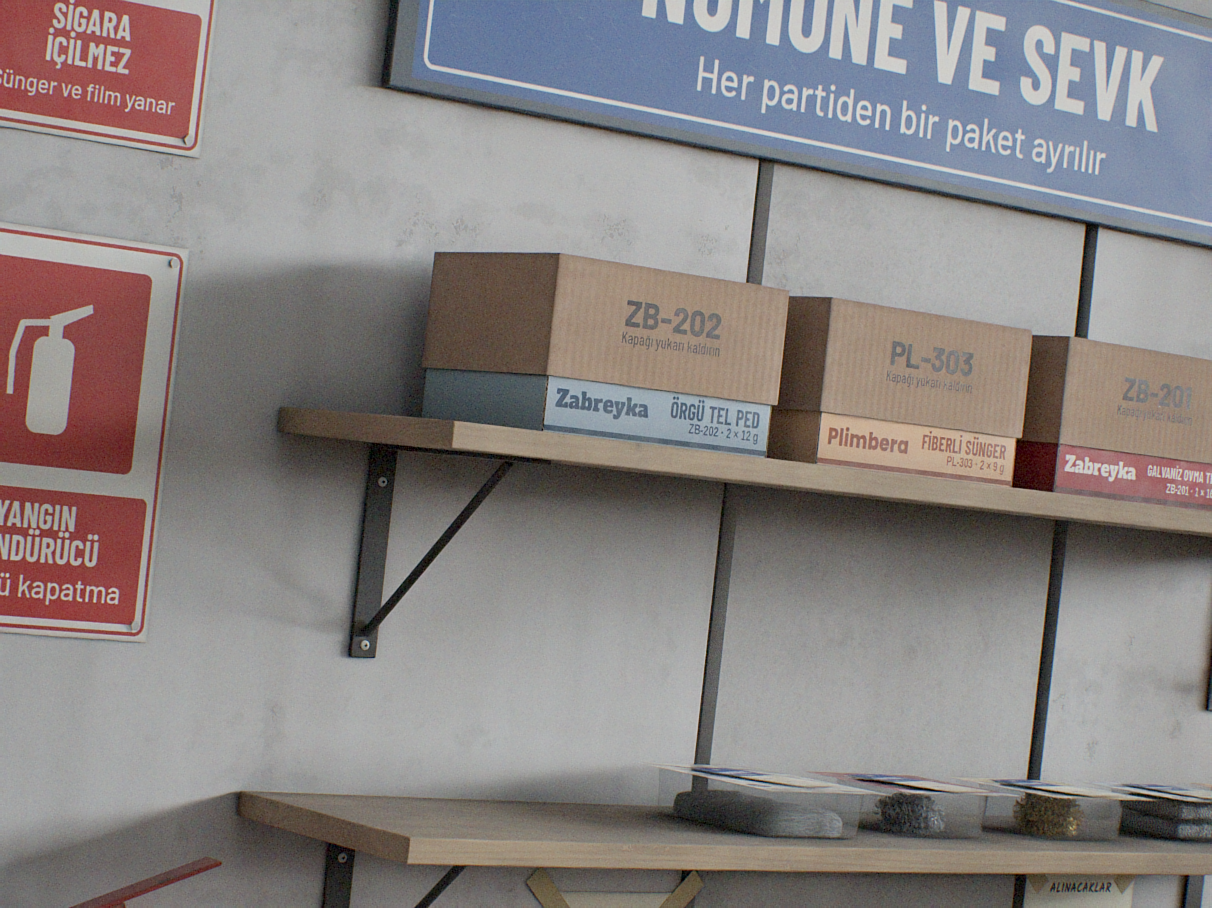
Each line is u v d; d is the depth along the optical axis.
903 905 2.923
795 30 2.776
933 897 2.945
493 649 2.634
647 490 2.721
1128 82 3.026
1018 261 2.967
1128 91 3.026
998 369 2.685
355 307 2.537
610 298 2.438
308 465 2.518
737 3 2.736
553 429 2.416
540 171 2.637
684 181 2.727
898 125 2.853
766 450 2.542
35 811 2.389
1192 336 3.114
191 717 2.466
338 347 2.529
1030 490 2.657
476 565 2.619
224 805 2.488
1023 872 2.677
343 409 2.535
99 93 2.387
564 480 2.668
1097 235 3.029
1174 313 3.097
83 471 2.397
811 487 2.513
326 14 2.506
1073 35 2.979
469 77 2.575
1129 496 2.792
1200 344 3.121
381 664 2.569
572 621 2.680
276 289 2.492
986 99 2.916
